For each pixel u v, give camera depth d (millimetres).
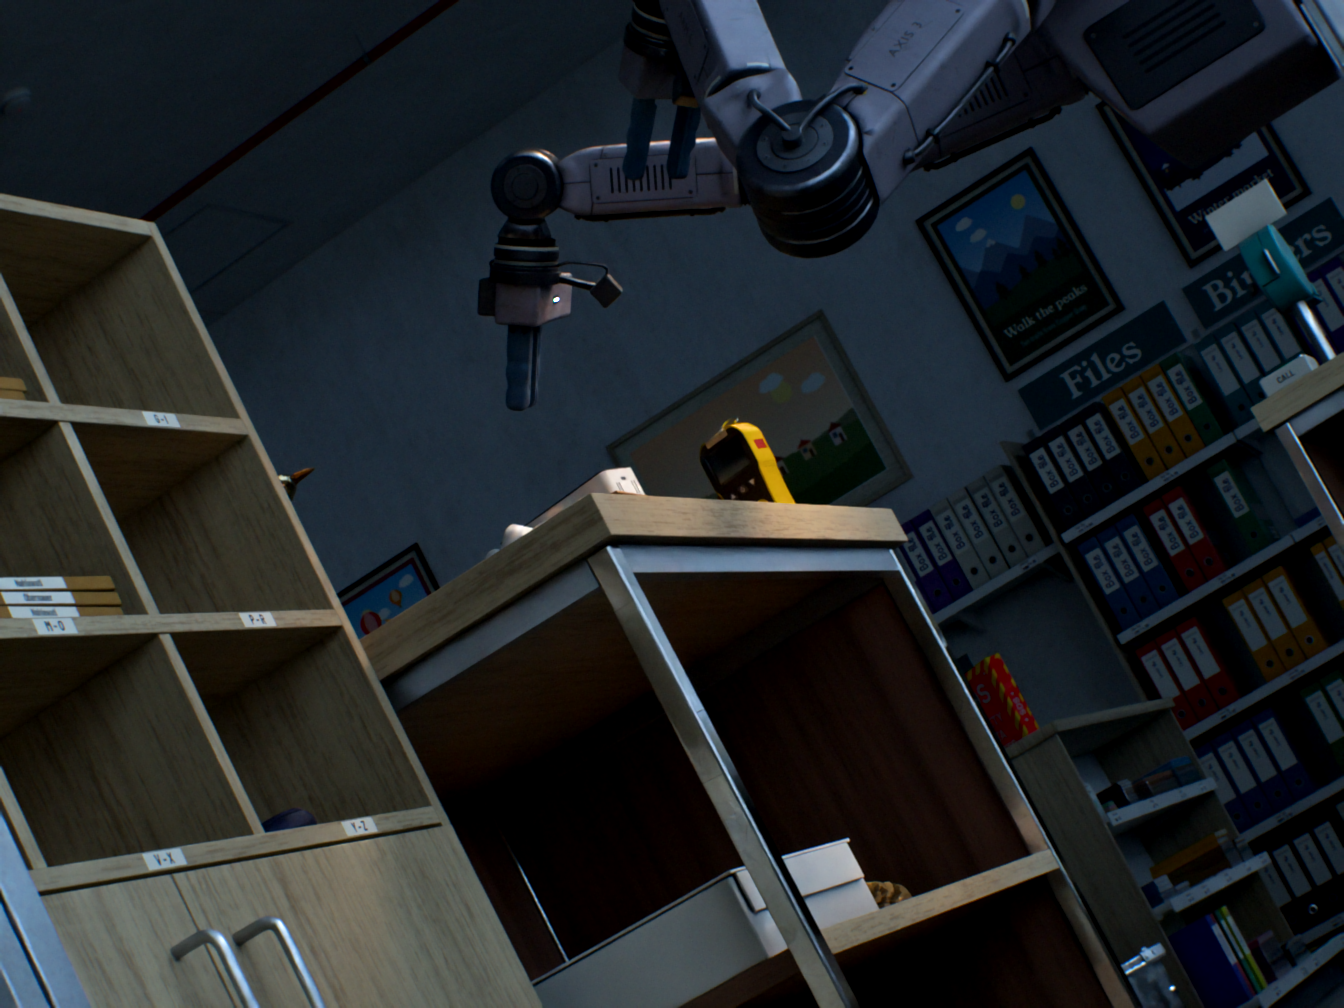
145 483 2474
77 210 2436
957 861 3068
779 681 3148
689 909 2406
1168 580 9723
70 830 2216
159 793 2186
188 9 8917
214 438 2455
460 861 2405
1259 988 7131
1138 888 7070
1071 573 10219
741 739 3164
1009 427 10316
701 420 10754
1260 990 7130
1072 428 9867
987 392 10349
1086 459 9847
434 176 11208
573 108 10989
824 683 3129
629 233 10890
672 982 2410
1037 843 3030
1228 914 7245
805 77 10636
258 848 2142
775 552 2773
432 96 10544
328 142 10459
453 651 2464
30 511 2236
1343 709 9484
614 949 2431
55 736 2223
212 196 10384
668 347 10821
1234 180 10012
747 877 2416
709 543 2622
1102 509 9817
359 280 11324
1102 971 3000
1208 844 7912
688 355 10790
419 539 11199
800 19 10647
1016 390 10309
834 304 10576
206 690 2428
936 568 10131
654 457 10823
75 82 8986
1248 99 2491
